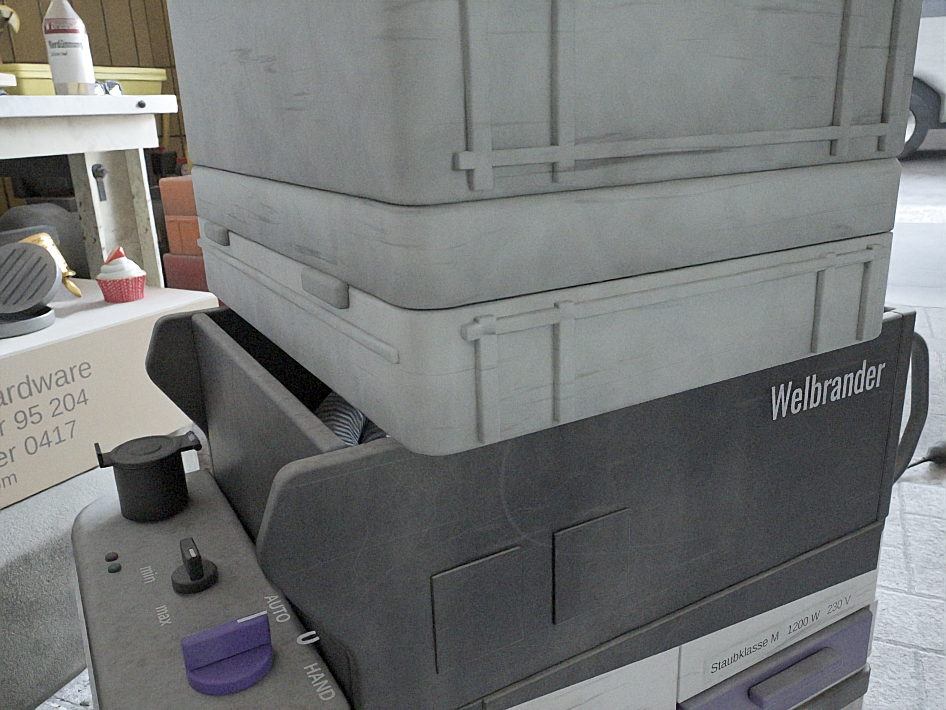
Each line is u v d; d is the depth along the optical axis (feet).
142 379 3.610
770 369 1.490
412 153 0.899
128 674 1.283
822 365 1.568
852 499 1.744
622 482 1.364
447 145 0.904
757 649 1.699
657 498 1.420
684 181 1.109
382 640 1.188
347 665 1.225
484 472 1.207
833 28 1.172
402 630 1.203
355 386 1.163
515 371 1.033
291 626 1.390
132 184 6.494
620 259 1.076
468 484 1.197
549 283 1.025
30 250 3.581
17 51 9.676
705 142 1.083
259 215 1.455
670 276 1.130
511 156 0.935
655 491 1.413
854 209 1.302
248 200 1.505
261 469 1.511
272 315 1.507
